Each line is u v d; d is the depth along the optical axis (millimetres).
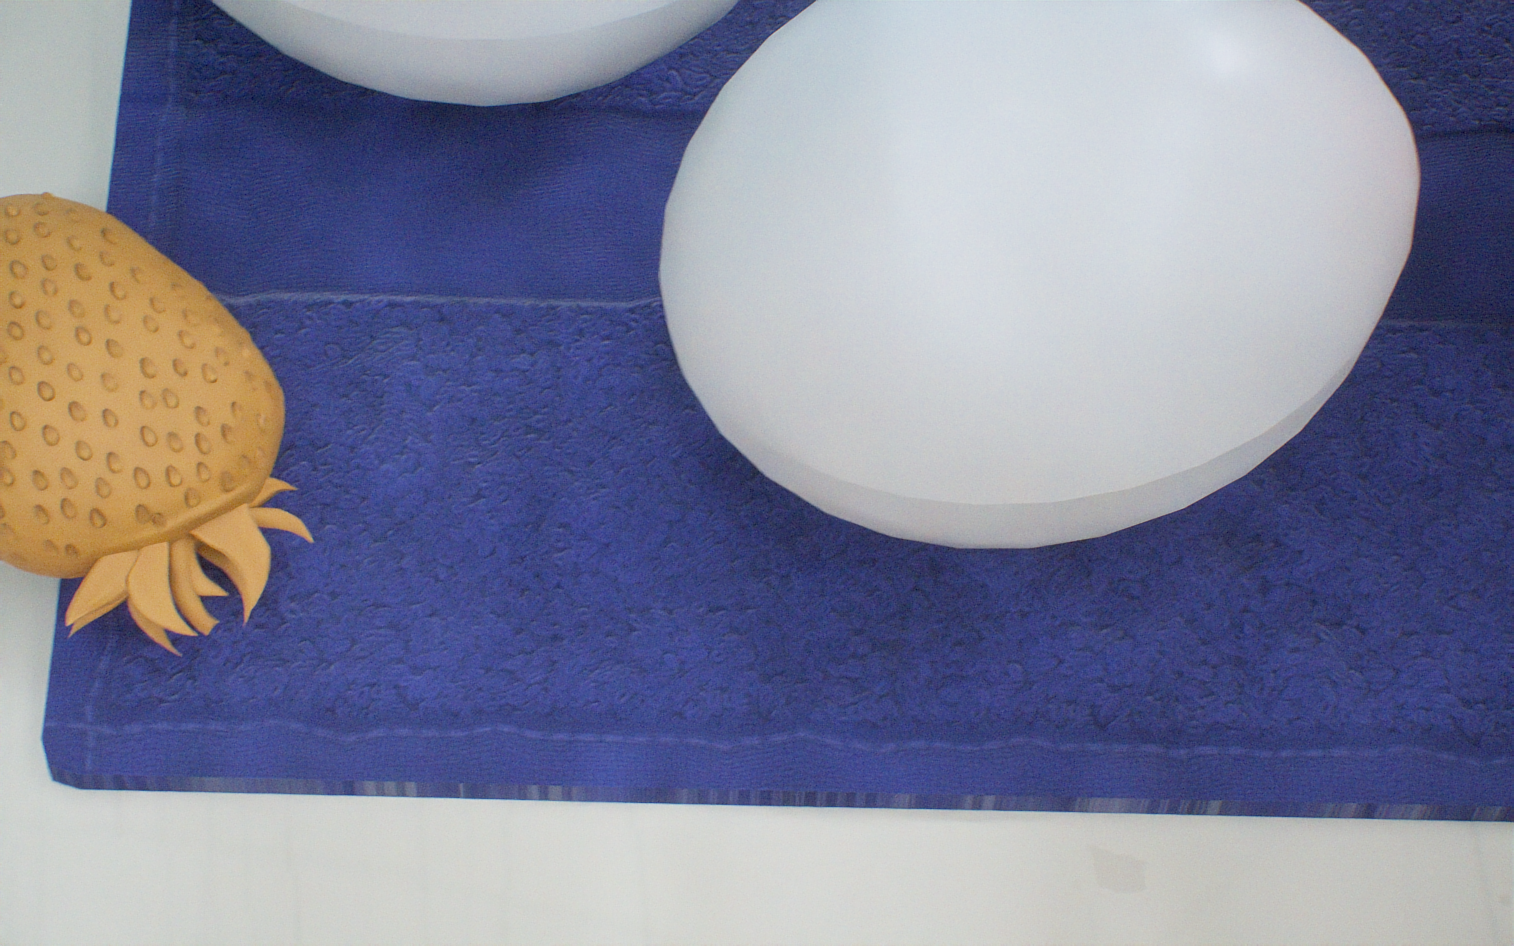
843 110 347
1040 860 377
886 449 350
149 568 371
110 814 377
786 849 377
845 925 372
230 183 412
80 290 370
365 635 383
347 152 414
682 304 360
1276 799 376
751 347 352
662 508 392
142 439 367
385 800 378
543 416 397
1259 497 394
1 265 372
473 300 405
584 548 389
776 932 372
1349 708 382
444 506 391
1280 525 393
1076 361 343
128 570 371
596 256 408
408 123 416
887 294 343
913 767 377
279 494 391
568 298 405
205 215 409
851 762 377
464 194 412
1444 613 388
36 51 425
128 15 428
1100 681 383
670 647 383
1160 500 360
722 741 378
